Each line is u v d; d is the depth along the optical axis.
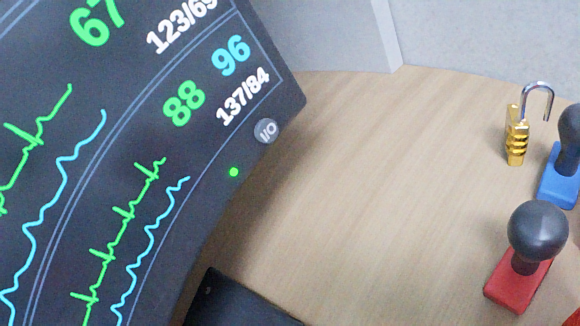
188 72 0.064
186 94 0.069
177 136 0.077
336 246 0.200
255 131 0.115
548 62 0.190
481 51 0.204
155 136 0.067
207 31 0.058
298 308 0.193
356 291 0.192
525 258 0.134
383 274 0.193
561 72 0.195
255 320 0.181
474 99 0.222
